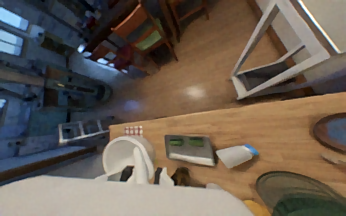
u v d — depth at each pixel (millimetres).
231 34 1056
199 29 1250
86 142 2455
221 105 1031
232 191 273
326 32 212
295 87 665
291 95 787
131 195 63
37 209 51
